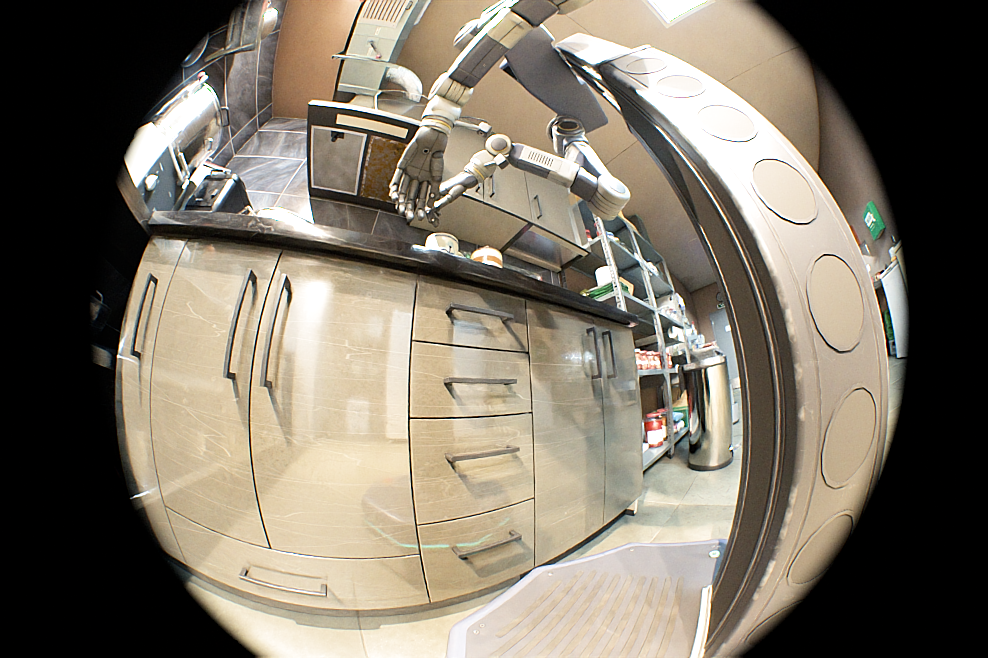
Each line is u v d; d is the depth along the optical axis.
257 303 0.267
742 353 0.150
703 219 0.178
